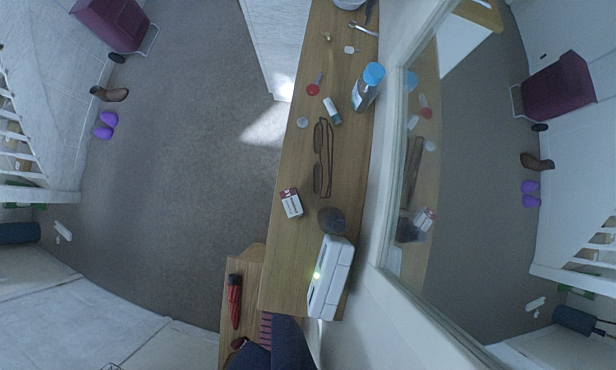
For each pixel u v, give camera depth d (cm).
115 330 85.7
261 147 129.4
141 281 120.1
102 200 126.4
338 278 28.0
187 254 122.5
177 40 139.6
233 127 130.9
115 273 120.4
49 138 94.2
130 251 122.4
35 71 72.0
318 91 38.4
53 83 88.2
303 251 35.6
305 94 38.6
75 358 52.3
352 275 35.1
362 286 28.8
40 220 124.3
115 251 122.3
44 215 124.9
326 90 38.7
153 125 131.9
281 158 37.3
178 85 134.9
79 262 120.8
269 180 127.2
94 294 107.2
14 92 61.2
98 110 134.4
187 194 126.6
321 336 48.5
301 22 63.9
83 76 112.2
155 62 137.7
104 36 103.2
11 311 47.0
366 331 22.9
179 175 127.9
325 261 28.4
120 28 104.6
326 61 39.3
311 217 36.2
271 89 118.4
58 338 56.3
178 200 126.2
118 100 132.6
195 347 98.3
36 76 73.8
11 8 39.3
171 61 137.4
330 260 28.3
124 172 128.5
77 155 120.9
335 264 28.2
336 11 40.8
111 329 84.8
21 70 61.9
